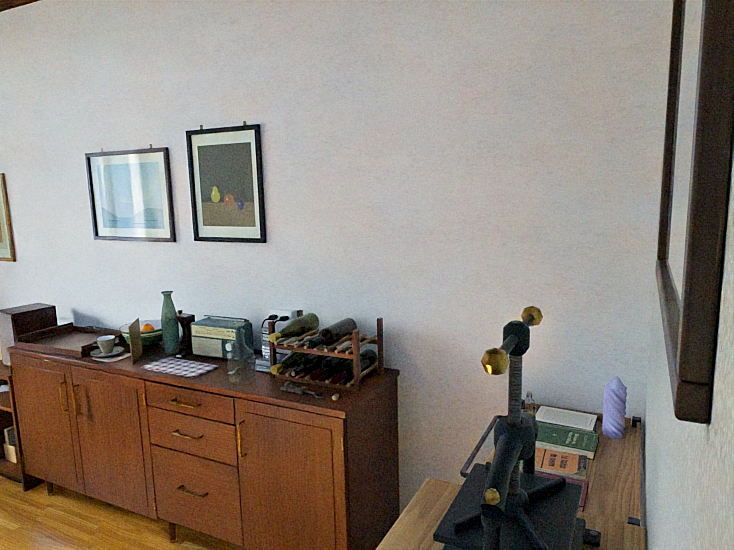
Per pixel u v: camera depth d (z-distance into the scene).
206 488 2.288
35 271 3.393
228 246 2.647
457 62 2.007
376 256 2.287
